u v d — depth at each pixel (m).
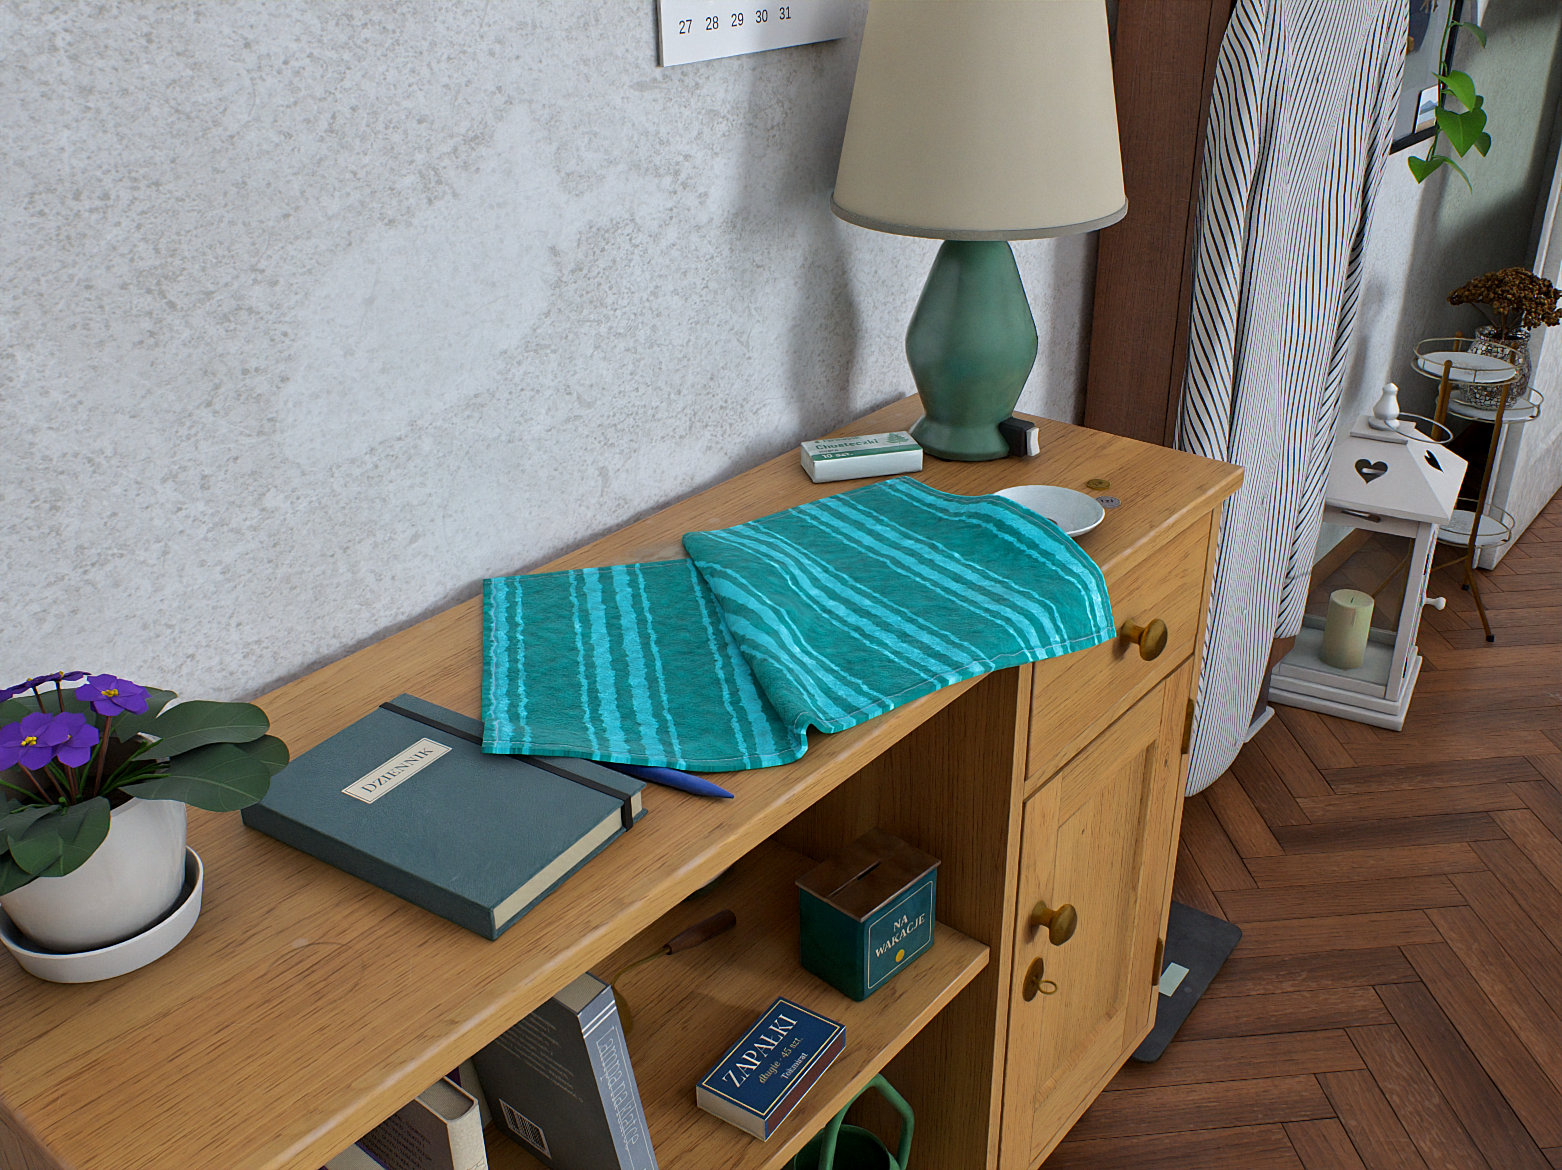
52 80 0.804
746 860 1.359
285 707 0.983
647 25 1.130
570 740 0.903
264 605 1.005
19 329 0.827
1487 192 3.098
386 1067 0.690
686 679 1.001
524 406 1.140
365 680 1.014
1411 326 2.937
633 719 0.956
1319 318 1.923
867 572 1.143
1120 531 1.217
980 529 1.186
